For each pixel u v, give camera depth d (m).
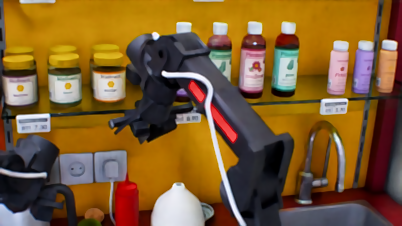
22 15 1.239
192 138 1.461
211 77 0.858
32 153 0.896
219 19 1.371
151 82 0.944
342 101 1.294
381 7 1.483
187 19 1.349
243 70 1.255
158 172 1.468
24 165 0.867
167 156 1.459
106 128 1.387
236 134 0.809
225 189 0.827
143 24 1.324
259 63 1.243
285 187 1.596
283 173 0.832
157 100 0.964
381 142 1.590
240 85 1.272
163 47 0.886
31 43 1.266
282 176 0.834
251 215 0.857
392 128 1.584
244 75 1.256
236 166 0.798
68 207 1.228
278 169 0.851
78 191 1.424
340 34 1.477
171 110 1.048
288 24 1.245
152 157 1.448
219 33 1.207
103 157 1.401
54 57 1.139
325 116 1.551
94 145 1.393
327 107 1.288
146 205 1.492
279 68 1.271
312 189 1.625
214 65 0.883
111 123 0.993
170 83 0.951
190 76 0.839
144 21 1.322
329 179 1.630
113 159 1.411
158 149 1.445
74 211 1.237
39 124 1.115
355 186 1.665
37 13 1.247
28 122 1.108
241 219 0.809
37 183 0.911
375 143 1.608
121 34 1.317
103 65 1.153
